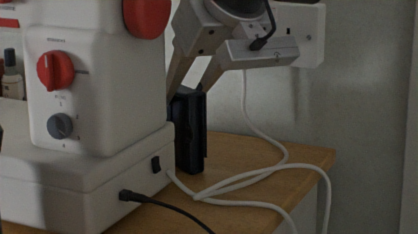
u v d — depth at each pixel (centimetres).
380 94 99.4
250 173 88.2
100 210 74.5
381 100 99.5
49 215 75.3
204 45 80.8
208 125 112.9
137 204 81.4
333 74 101.6
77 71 73.2
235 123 110.7
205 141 93.5
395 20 95.8
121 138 76.5
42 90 75.9
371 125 101.1
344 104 102.1
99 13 71.9
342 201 106.2
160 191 88.5
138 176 80.7
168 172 86.5
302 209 98.1
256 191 88.3
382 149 101.3
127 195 76.8
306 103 104.6
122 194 77.0
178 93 92.1
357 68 99.8
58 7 73.7
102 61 72.2
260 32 78.3
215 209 83.4
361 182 104.1
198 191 88.4
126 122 77.1
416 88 95.0
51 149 78.1
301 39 98.6
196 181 91.5
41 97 76.3
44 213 75.6
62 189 73.7
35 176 74.7
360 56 99.2
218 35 80.2
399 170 101.1
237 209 83.3
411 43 95.7
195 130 93.2
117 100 74.9
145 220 80.8
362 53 99.0
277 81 105.7
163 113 84.2
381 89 99.1
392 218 103.4
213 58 89.6
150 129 82.1
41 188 74.8
